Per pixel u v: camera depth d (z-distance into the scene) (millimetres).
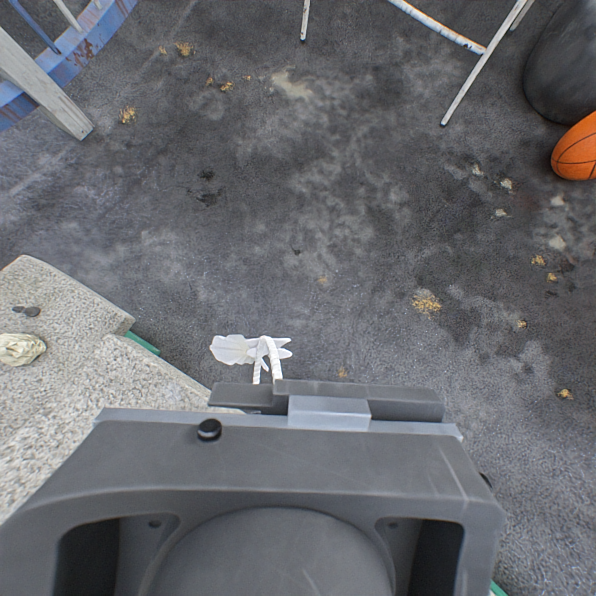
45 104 1239
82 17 1303
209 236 1288
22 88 1207
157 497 67
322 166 1390
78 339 750
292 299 1237
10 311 761
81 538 75
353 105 1479
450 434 89
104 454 73
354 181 1378
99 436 77
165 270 1245
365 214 1341
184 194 1330
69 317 762
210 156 1380
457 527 78
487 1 1625
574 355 1226
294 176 1373
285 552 62
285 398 91
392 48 1569
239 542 63
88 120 1358
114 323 762
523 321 1252
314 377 1166
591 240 1349
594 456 1145
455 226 1344
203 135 1406
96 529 80
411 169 1405
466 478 76
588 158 1262
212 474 70
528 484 1110
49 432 438
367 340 1208
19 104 1221
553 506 1101
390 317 1234
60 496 66
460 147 1444
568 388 1195
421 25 1601
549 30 1441
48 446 435
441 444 85
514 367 1205
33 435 438
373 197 1362
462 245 1323
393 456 80
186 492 67
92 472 69
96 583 87
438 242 1322
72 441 436
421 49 1572
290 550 62
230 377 1155
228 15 1569
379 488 71
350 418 86
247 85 1483
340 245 1302
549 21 1596
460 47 1577
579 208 1384
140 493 67
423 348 1209
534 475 1117
